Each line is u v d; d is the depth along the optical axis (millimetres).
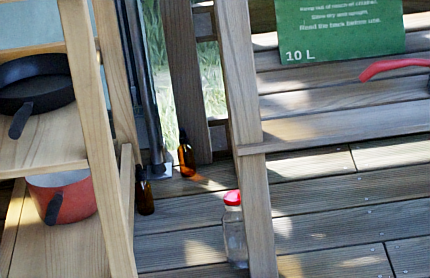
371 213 2277
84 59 1752
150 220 2367
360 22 2187
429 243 2147
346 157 2510
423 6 2433
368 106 2030
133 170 2342
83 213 2163
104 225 1896
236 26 1834
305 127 1968
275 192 2408
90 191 2154
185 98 2484
